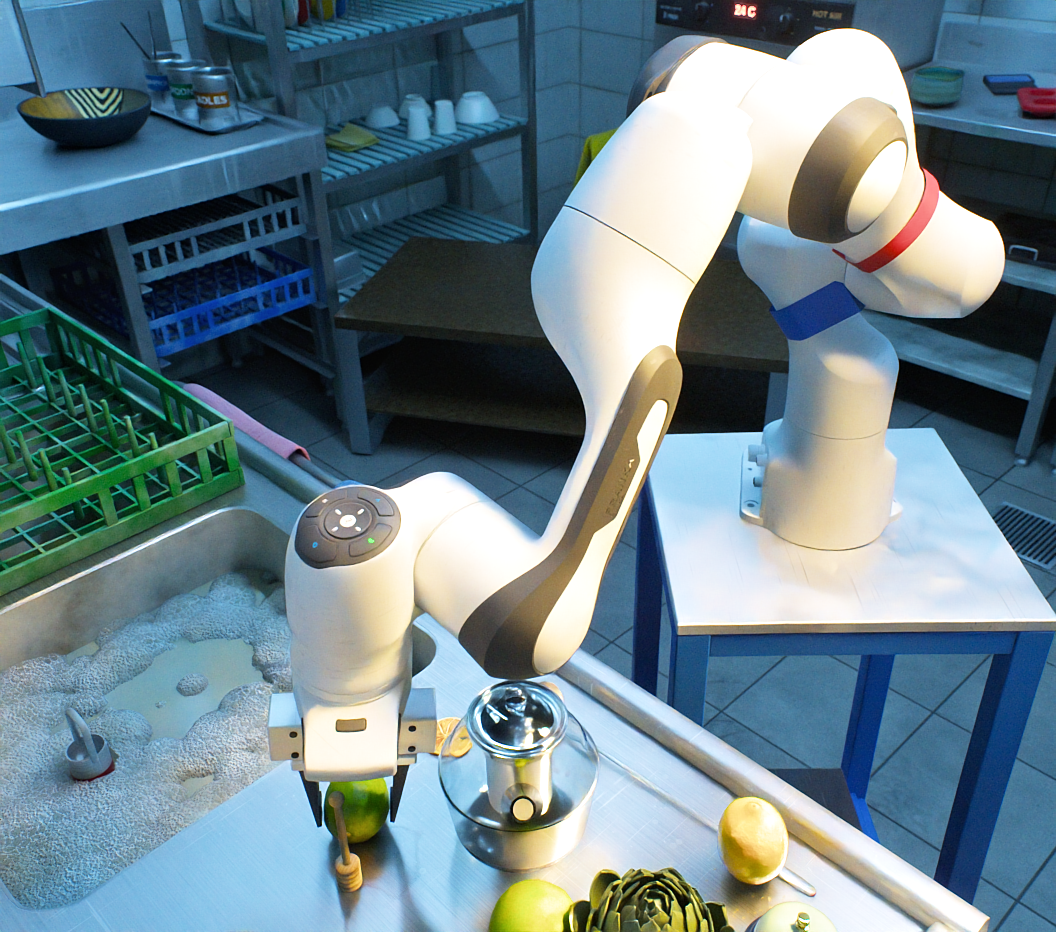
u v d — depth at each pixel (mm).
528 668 738
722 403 2999
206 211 3027
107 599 1314
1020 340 3139
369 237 3749
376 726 766
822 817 936
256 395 3439
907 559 1219
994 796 1281
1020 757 2144
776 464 1234
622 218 723
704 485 1351
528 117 3561
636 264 725
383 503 724
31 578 1266
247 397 3429
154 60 2883
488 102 3550
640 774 996
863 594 1170
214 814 983
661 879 777
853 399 1143
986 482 2930
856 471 1195
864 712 1699
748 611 1150
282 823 972
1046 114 2666
